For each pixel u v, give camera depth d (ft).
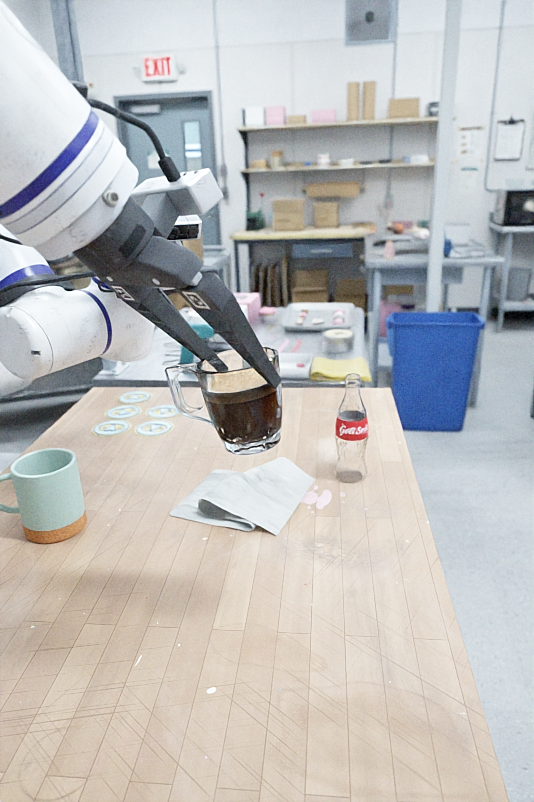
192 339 1.807
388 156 17.120
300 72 16.643
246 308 6.232
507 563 7.027
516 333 16.575
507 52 15.730
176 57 16.973
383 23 16.102
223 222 18.545
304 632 2.031
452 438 10.310
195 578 2.323
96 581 2.326
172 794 1.514
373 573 2.315
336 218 16.815
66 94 1.170
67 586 2.303
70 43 4.204
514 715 5.085
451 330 9.739
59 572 2.387
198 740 1.656
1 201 1.189
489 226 17.187
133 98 17.528
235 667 1.897
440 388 10.206
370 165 16.174
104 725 1.711
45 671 1.907
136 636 2.039
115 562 2.437
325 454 3.301
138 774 1.567
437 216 10.004
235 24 16.436
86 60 17.363
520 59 15.746
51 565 2.432
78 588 2.289
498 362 14.194
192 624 2.085
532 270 16.418
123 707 1.767
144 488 3.009
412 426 10.597
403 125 16.758
